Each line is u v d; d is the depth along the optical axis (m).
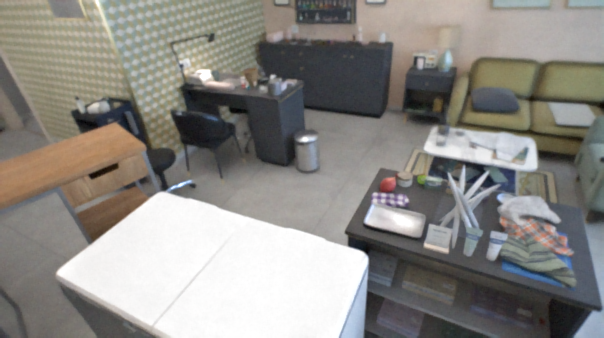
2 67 4.774
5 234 2.899
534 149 2.556
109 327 1.330
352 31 4.041
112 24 2.739
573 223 1.396
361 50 3.766
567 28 3.085
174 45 3.323
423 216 1.479
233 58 4.142
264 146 3.361
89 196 1.811
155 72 3.196
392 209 1.541
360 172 3.235
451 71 3.581
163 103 3.355
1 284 2.430
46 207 3.184
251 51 4.428
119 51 2.839
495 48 3.435
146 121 3.223
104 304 1.180
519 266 1.238
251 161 3.575
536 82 3.220
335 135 3.905
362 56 3.796
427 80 3.576
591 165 2.379
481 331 1.420
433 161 3.021
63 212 3.095
